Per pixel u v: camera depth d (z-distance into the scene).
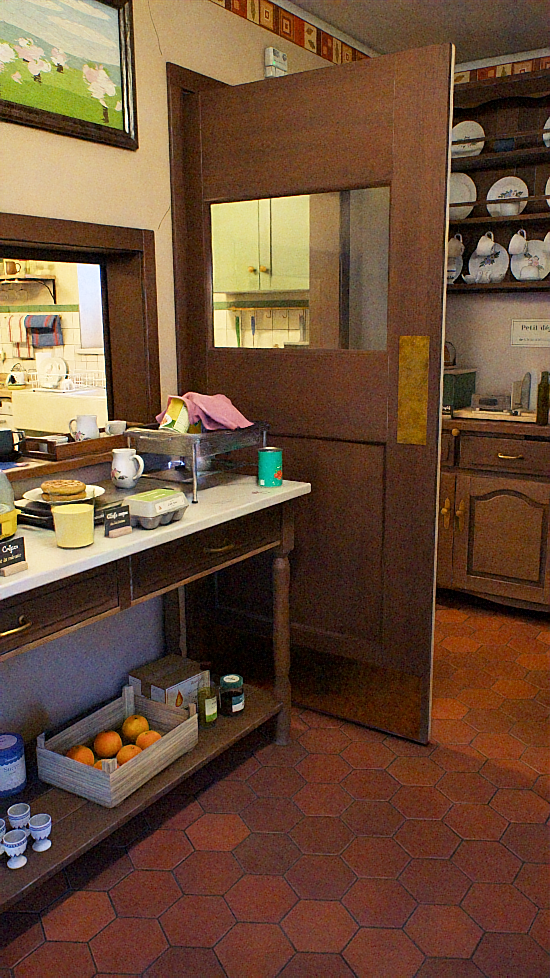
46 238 2.200
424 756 2.518
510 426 3.396
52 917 1.852
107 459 2.402
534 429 3.342
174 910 1.871
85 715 2.477
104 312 2.660
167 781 2.123
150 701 2.360
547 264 3.695
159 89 2.512
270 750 2.556
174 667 2.577
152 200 2.541
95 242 2.347
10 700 2.294
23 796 2.061
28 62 2.100
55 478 2.340
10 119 2.061
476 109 3.766
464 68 3.773
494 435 3.460
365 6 3.071
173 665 2.592
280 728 2.575
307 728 2.690
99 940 1.783
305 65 3.157
